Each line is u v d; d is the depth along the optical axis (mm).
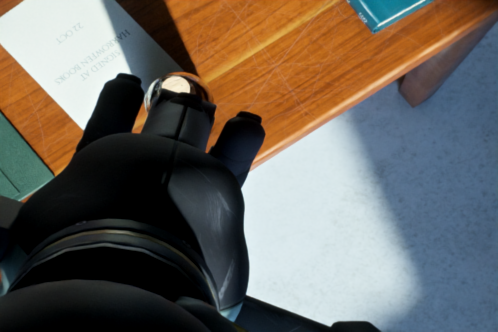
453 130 1540
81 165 386
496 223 1518
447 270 1508
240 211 395
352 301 1502
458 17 790
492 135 1538
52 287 272
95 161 382
